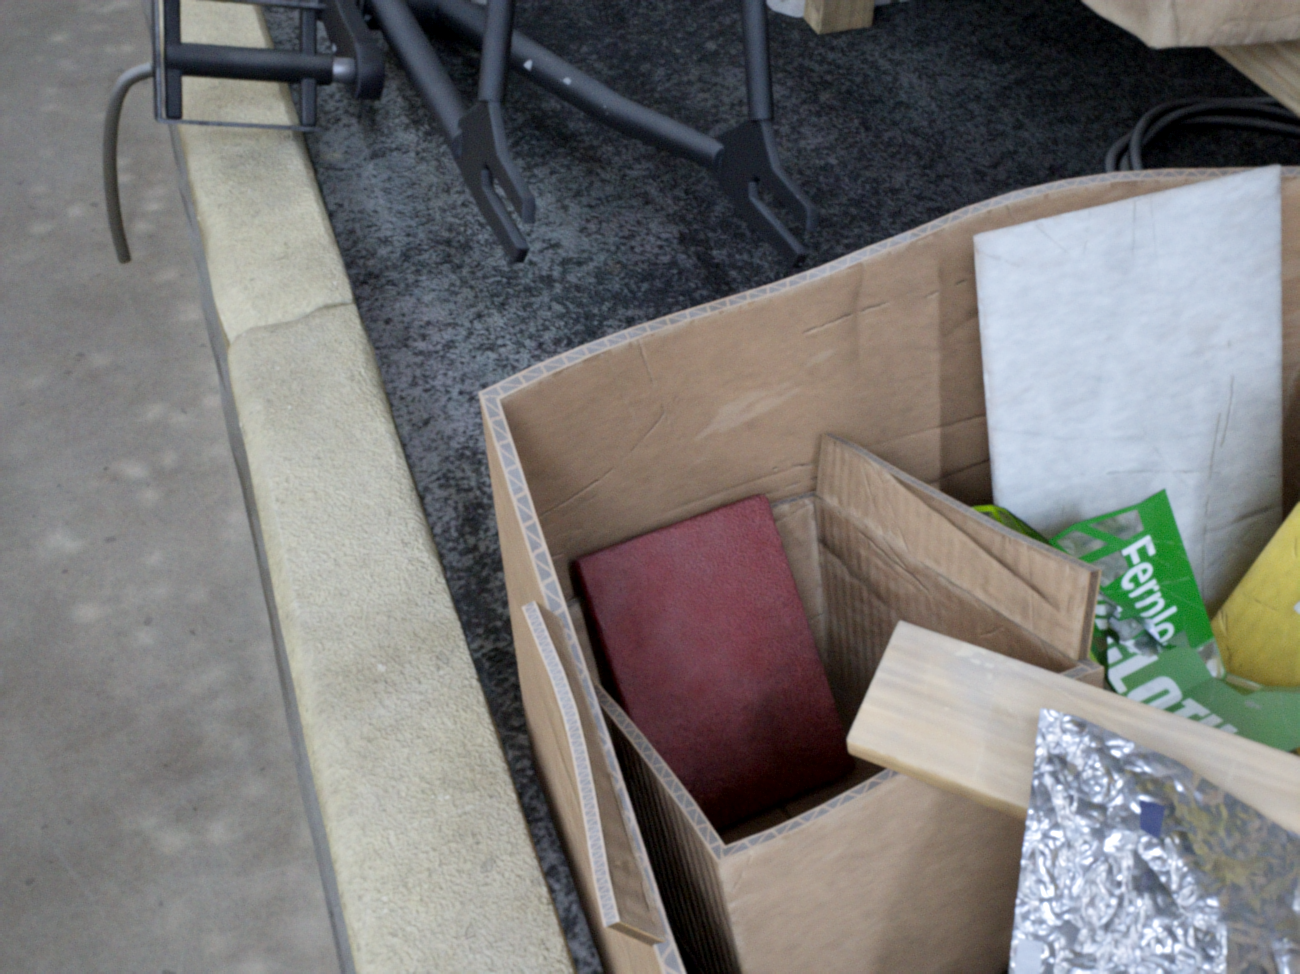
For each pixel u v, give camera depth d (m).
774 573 0.474
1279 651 0.473
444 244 0.774
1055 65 0.925
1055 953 0.298
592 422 0.452
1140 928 0.294
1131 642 0.467
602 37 0.942
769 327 0.473
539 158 0.836
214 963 0.505
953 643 0.357
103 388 0.723
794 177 0.826
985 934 0.393
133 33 0.988
